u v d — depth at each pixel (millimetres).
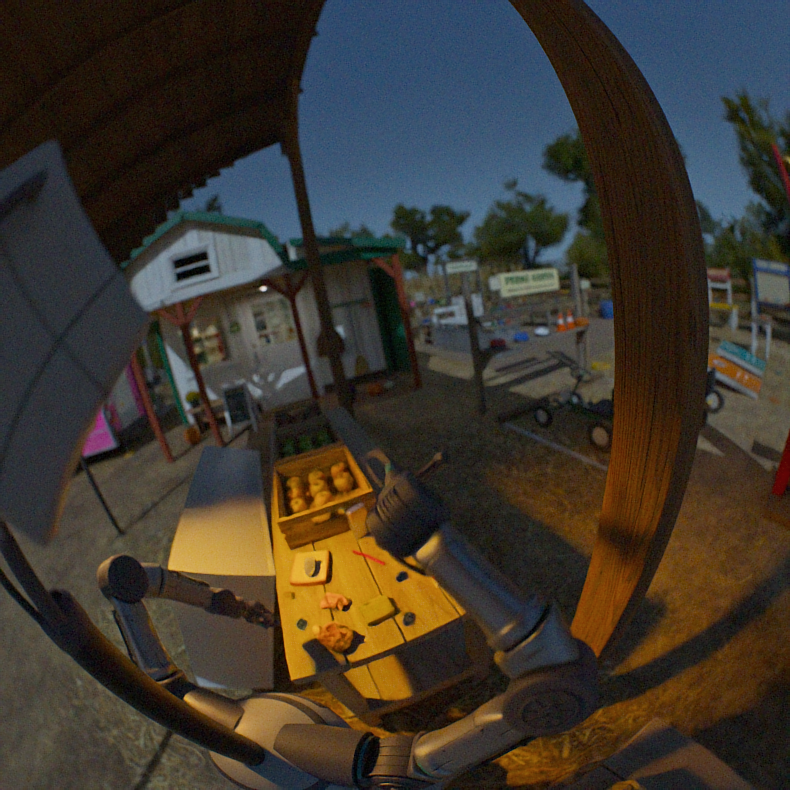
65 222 93
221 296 4577
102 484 3183
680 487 304
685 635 652
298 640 607
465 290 3084
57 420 98
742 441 1588
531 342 3255
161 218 2261
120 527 2191
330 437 1821
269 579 847
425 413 3836
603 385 3492
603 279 8317
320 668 527
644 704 454
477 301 10389
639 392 303
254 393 5127
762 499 989
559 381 3960
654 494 300
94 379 126
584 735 465
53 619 63
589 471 2039
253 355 5041
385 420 3862
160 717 97
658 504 295
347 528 1013
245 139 2264
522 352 5871
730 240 5446
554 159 21006
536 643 177
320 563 859
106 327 136
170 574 421
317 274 2363
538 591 1254
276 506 1002
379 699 738
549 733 128
